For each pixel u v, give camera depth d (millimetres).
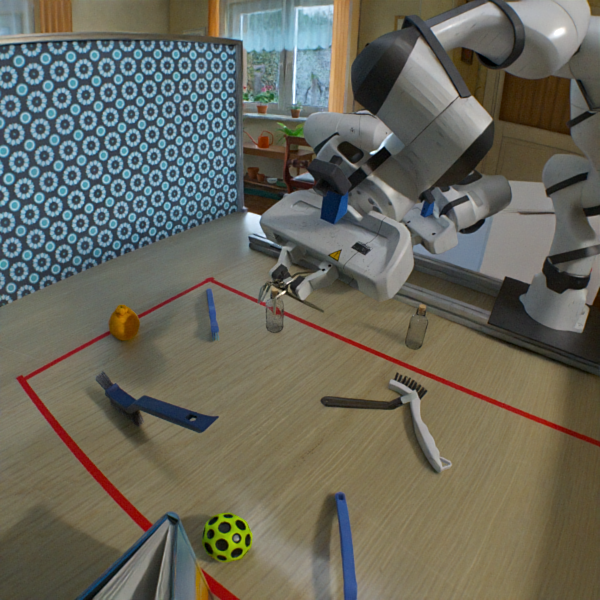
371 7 3131
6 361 688
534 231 1651
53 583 342
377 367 748
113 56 903
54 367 691
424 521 457
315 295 986
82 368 697
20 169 810
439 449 568
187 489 494
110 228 1096
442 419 625
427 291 942
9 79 705
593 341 745
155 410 506
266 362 752
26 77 737
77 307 887
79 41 808
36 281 939
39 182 864
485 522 447
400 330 861
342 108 3600
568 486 480
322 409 647
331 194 409
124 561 224
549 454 540
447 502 481
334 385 701
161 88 1070
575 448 544
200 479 511
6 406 583
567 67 488
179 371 715
